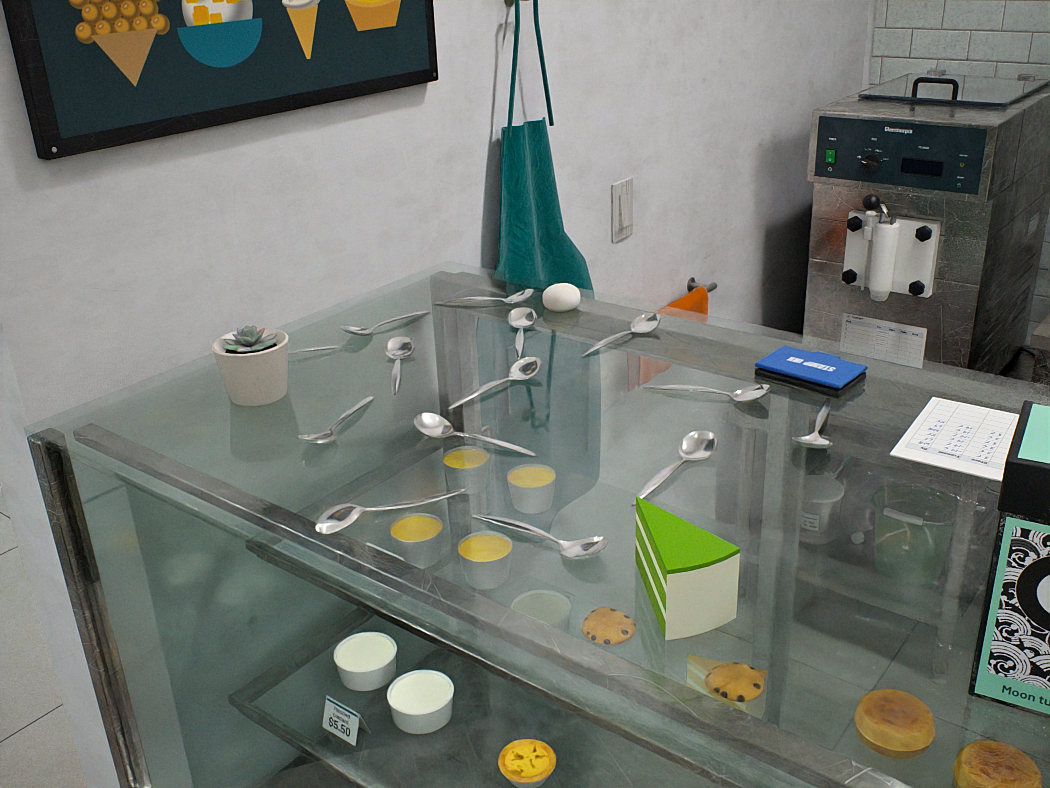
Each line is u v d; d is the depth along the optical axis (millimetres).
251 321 1389
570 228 1933
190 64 1203
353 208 1488
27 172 1104
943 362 2390
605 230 2030
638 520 826
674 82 2107
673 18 2049
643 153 2076
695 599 751
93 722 1385
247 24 1252
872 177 2288
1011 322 2615
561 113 1829
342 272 1500
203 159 1272
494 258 1773
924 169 2212
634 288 2170
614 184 2009
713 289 2336
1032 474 616
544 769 1254
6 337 1127
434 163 1600
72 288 1175
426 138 1574
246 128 1312
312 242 1442
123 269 1220
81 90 1108
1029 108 2264
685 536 772
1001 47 2653
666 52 2057
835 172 2336
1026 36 2610
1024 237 2517
